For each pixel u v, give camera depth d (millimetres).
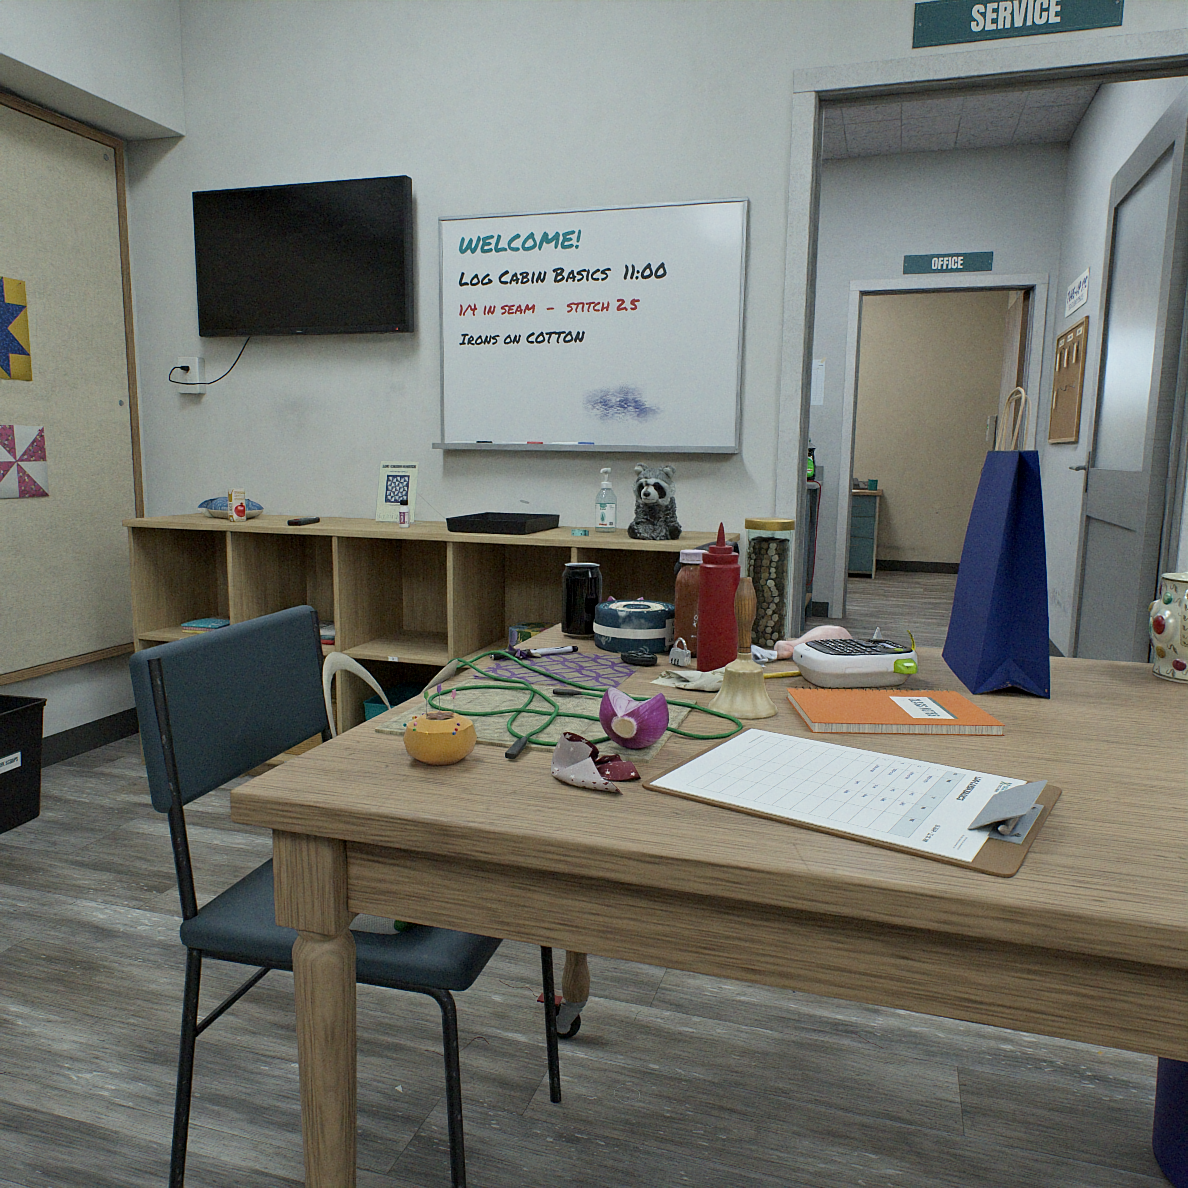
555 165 2886
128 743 3408
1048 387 5628
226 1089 1590
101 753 3294
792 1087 1614
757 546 1472
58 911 2184
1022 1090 1615
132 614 3435
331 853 859
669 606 1486
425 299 3073
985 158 5563
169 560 3225
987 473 1337
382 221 2989
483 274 2988
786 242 2707
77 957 1991
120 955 2001
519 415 3017
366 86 3034
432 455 3142
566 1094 1588
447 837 787
